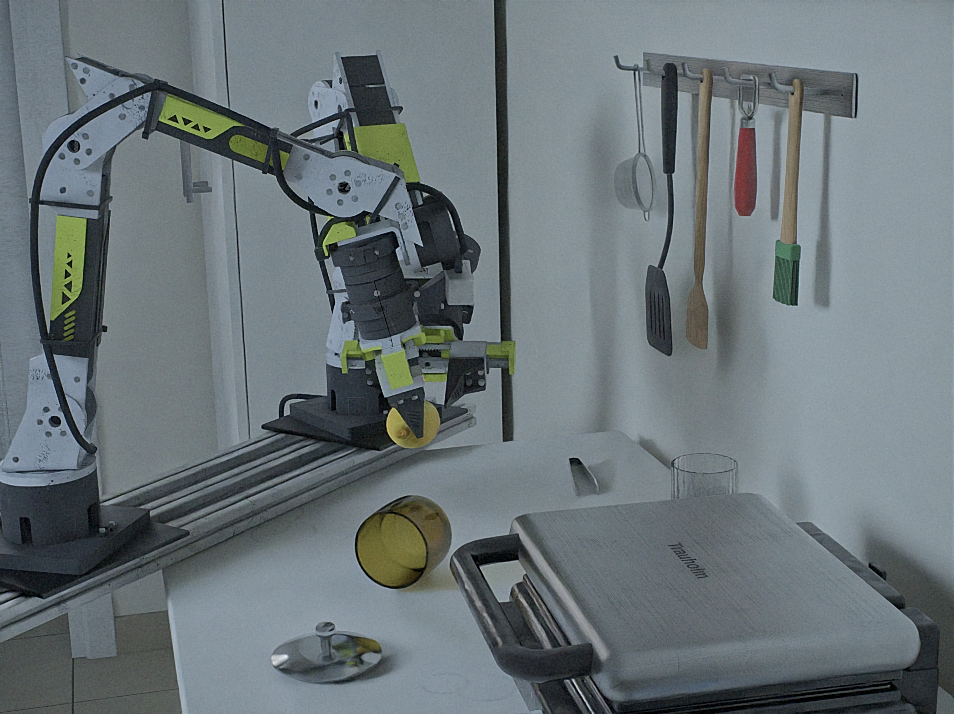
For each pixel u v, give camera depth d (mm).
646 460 1789
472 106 2392
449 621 1347
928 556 1264
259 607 1388
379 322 1405
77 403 1396
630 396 1960
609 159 1963
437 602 1390
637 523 1249
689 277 1729
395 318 1406
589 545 1202
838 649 1034
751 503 1290
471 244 1625
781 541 1201
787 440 1512
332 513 1633
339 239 1388
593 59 1992
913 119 1230
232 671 1258
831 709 1057
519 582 1299
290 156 1357
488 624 1091
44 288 2832
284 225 2358
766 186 1510
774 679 1030
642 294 1885
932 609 1265
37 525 1408
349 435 1773
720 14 1584
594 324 2080
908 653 1045
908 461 1283
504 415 2603
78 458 1437
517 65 2345
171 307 2902
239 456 1750
